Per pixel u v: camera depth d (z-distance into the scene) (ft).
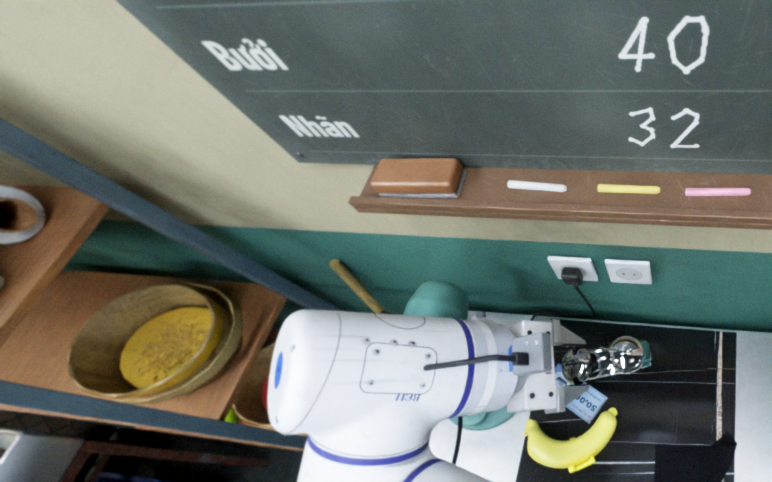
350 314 1.256
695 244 2.501
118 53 1.733
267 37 1.501
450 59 1.495
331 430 1.196
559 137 1.767
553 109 1.640
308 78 1.643
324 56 1.544
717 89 1.480
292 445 3.598
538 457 2.902
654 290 3.097
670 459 2.946
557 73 1.496
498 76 1.535
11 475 3.603
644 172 1.897
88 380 3.071
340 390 1.137
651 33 1.329
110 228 3.225
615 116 1.636
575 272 2.779
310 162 2.109
